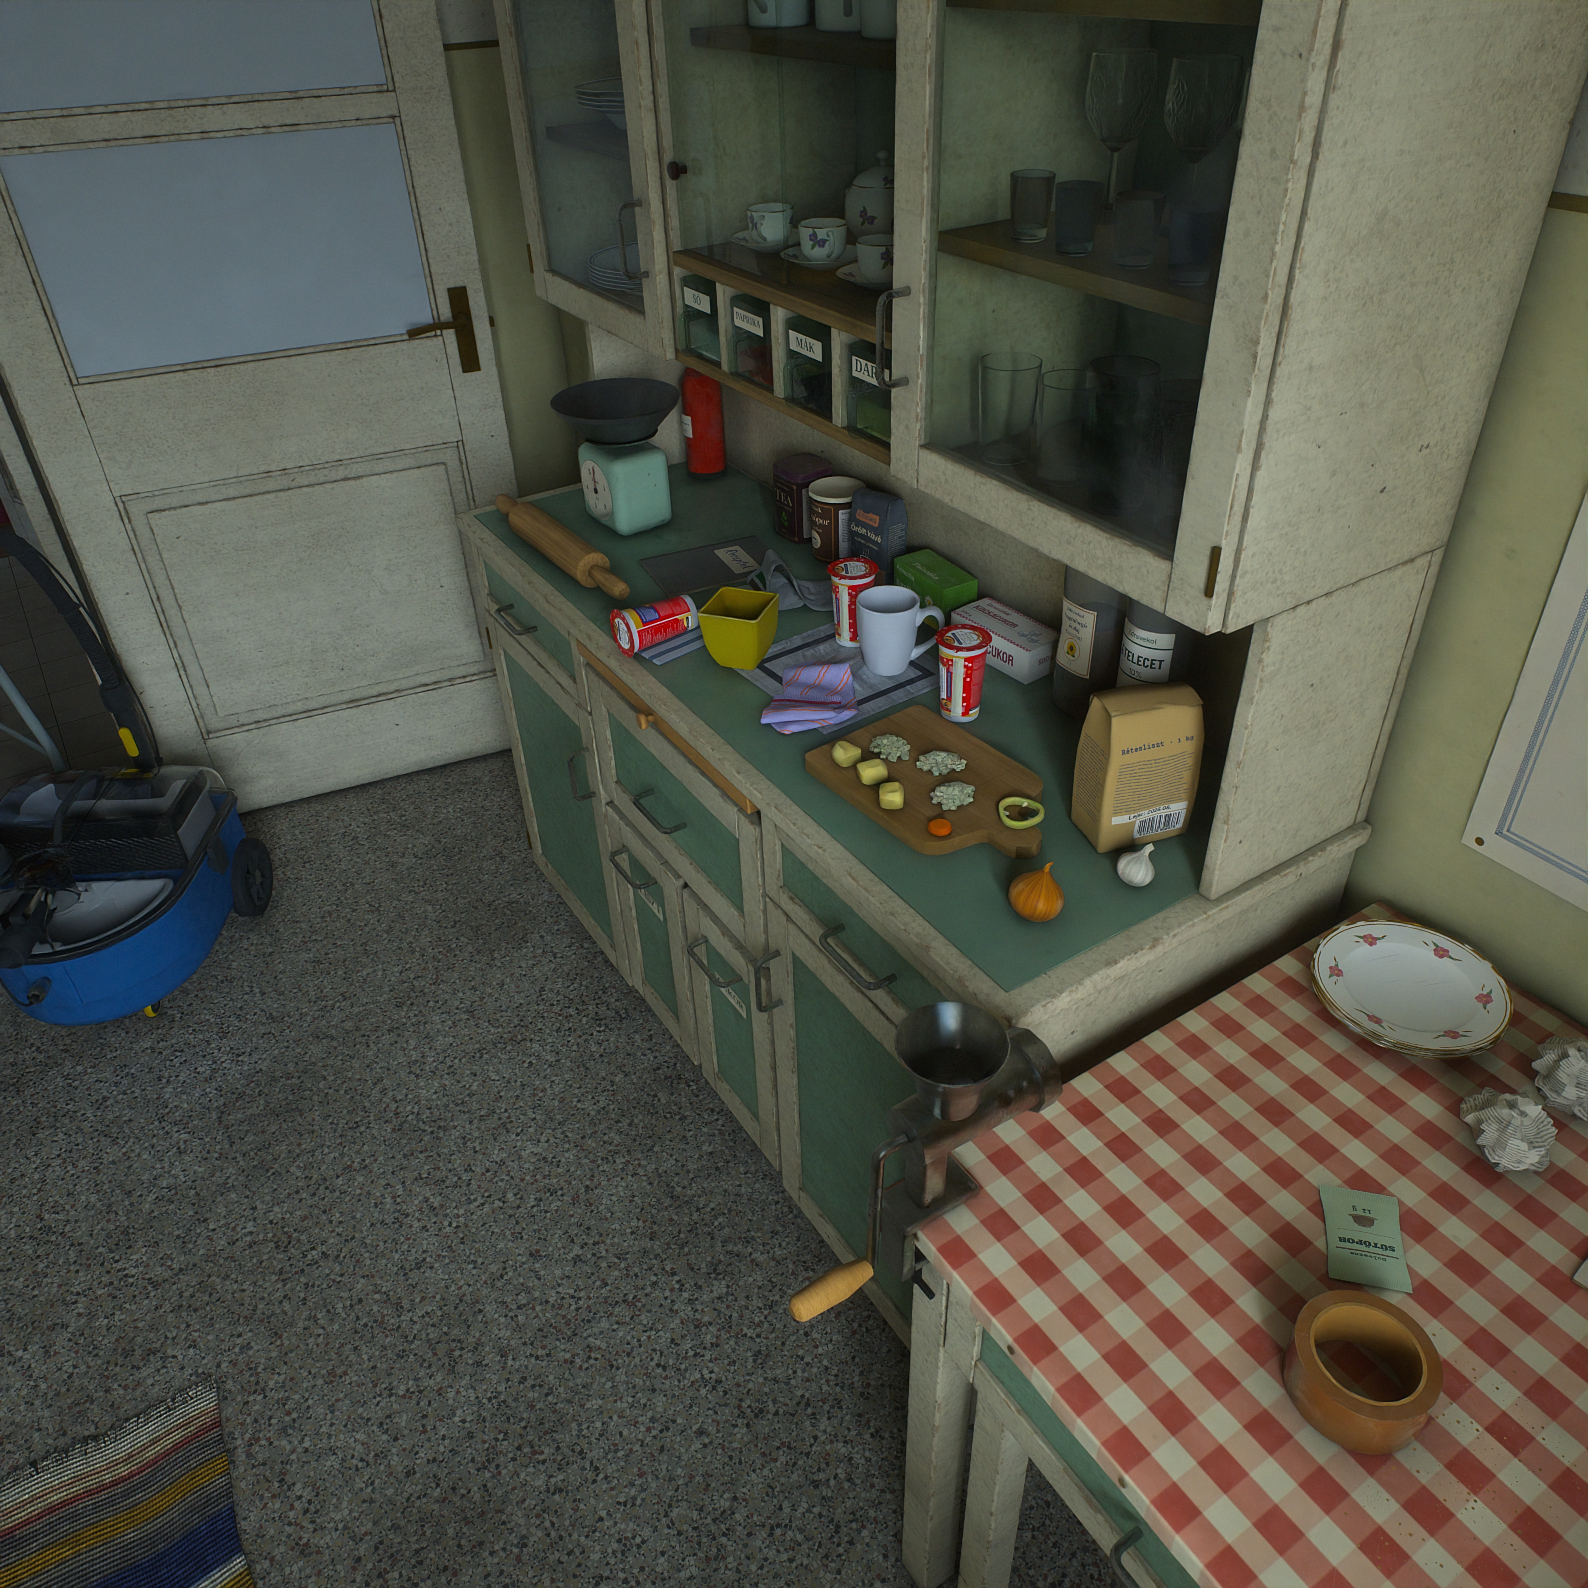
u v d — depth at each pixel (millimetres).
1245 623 1078
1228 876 1285
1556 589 1132
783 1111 1827
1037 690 1641
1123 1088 1205
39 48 2077
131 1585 1583
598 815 2113
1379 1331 964
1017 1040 1072
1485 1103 1123
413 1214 2028
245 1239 1999
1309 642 1151
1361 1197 1095
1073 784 1378
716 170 1643
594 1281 1920
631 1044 2317
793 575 1942
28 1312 1904
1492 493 1156
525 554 2033
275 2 2167
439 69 2299
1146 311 1405
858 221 1604
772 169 1685
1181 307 1030
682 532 2086
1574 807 1189
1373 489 1086
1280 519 1032
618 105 1798
